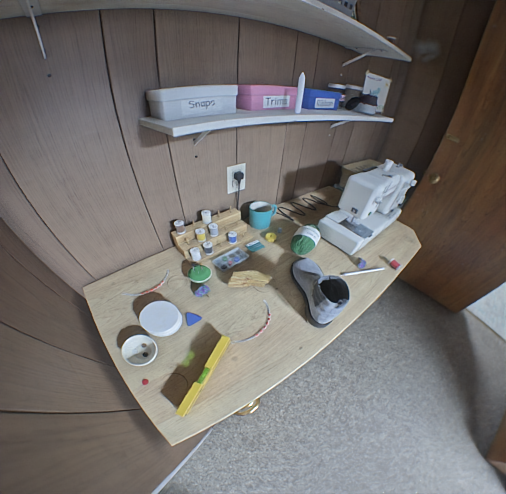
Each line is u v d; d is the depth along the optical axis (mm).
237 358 475
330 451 700
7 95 181
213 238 706
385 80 732
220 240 736
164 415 359
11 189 301
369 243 788
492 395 753
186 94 317
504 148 585
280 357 479
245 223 766
